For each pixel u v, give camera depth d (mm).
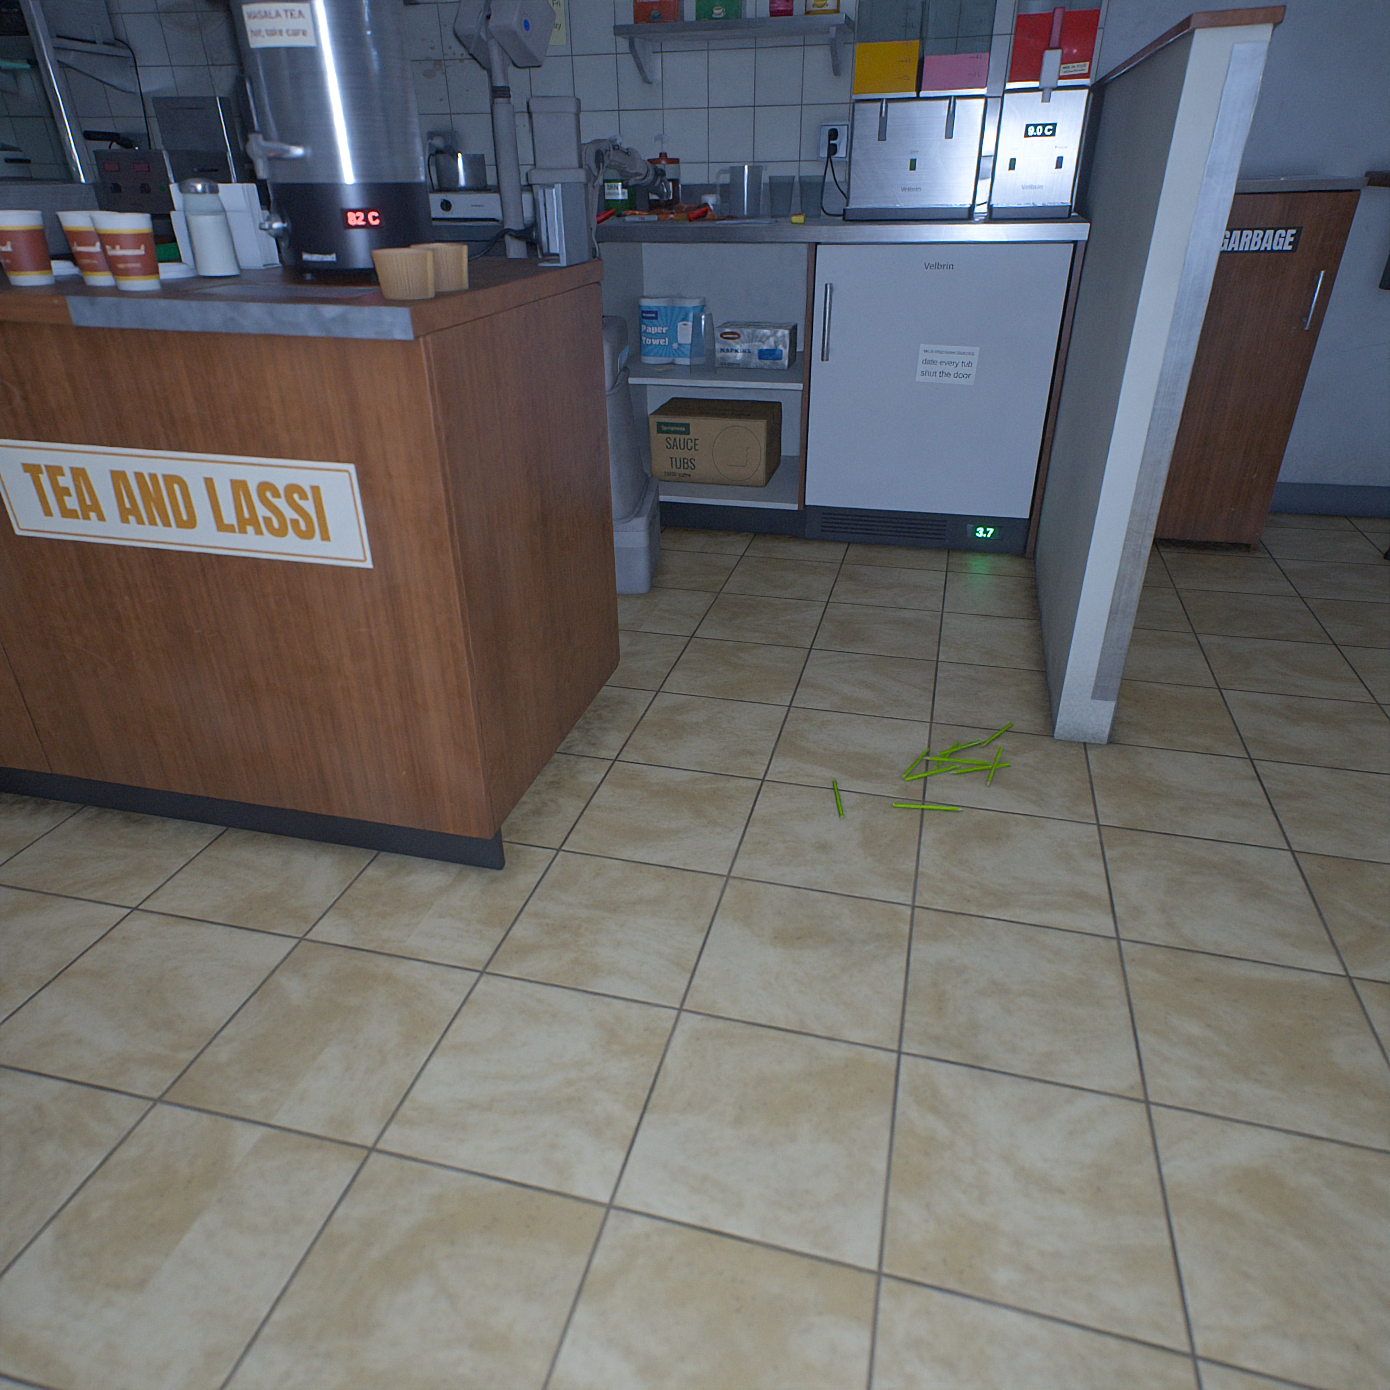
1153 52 1789
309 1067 1318
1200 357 2766
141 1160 1203
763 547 3084
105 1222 1135
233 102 3554
